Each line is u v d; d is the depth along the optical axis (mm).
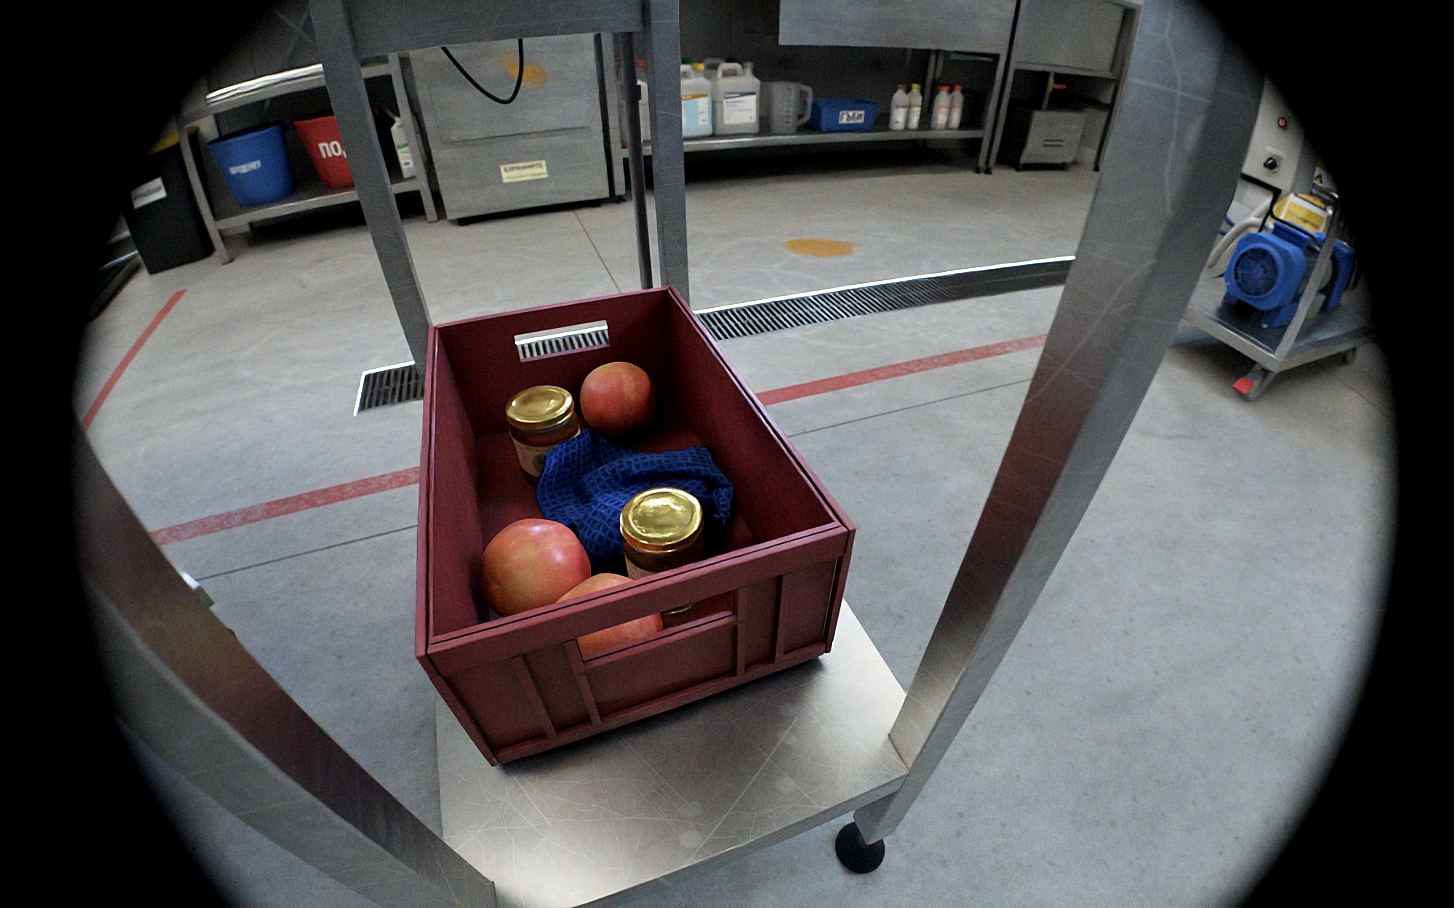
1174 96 136
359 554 860
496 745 373
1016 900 521
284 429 1108
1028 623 774
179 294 1705
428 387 480
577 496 580
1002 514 248
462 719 334
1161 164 147
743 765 393
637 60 2402
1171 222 150
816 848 567
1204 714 659
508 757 376
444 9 479
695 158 2757
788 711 423
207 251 1964
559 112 1905
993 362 1309
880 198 2315
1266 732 632
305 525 905
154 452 1053
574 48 1797
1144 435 1104
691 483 565
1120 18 2446
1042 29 2376
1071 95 2931
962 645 298
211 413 1156
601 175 2104
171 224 1817
